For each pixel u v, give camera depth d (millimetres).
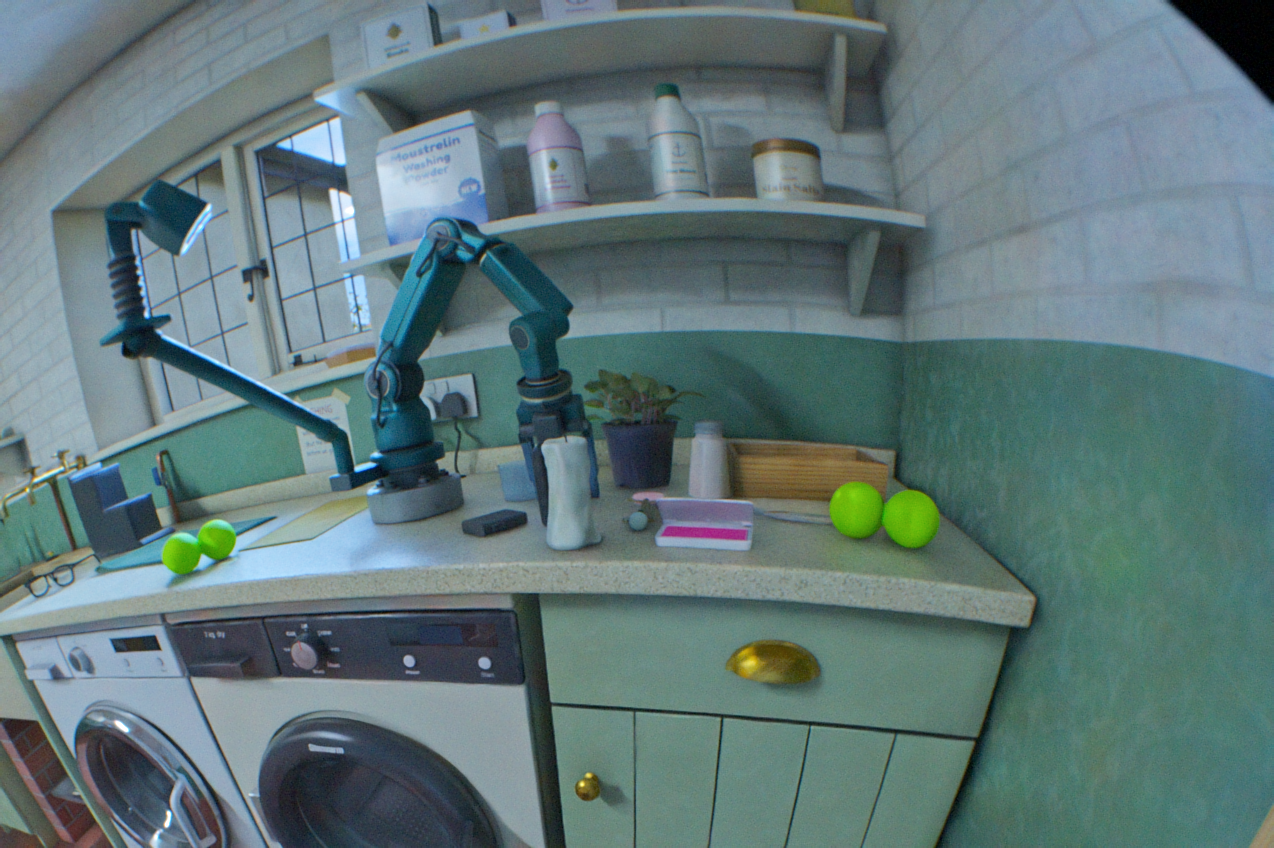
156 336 419
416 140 618
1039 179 214
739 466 722
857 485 532
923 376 672
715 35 397
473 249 553
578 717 719
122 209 319
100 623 903
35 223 864
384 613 724
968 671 525
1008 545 490
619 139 650
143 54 517
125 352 423
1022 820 462
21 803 1635
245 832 1146
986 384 475
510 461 1082
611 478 924
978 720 550
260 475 1261
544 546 621
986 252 373
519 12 486
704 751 693
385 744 821
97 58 467
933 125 340
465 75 547
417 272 593
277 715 900
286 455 1212
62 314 1060
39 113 569
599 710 705
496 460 1088
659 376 918
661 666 644
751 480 730
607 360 925
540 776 833
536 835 886
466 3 478
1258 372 90
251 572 727
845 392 827
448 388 1026
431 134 607
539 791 835
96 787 1193
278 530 927
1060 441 351
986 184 305
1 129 527
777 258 720
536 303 576
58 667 1027
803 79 470
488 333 946
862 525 539
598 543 610
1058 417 344
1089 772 350
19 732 1526
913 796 635
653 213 596
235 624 805
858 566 498
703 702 655
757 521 640
